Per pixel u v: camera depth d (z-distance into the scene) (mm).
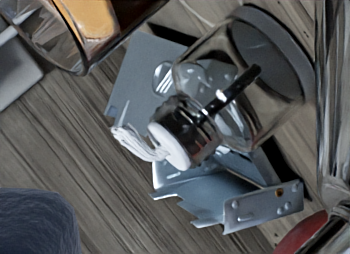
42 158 564
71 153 571
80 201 575
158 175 526
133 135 365
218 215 484
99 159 578
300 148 448
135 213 589
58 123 566
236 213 462
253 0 373
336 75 242
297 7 347
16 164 558
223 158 528
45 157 565
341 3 244
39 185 565
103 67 574
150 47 476
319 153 249
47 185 567
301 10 347
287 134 449
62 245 86
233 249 617
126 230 588
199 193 516
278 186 471
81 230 577
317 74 259
